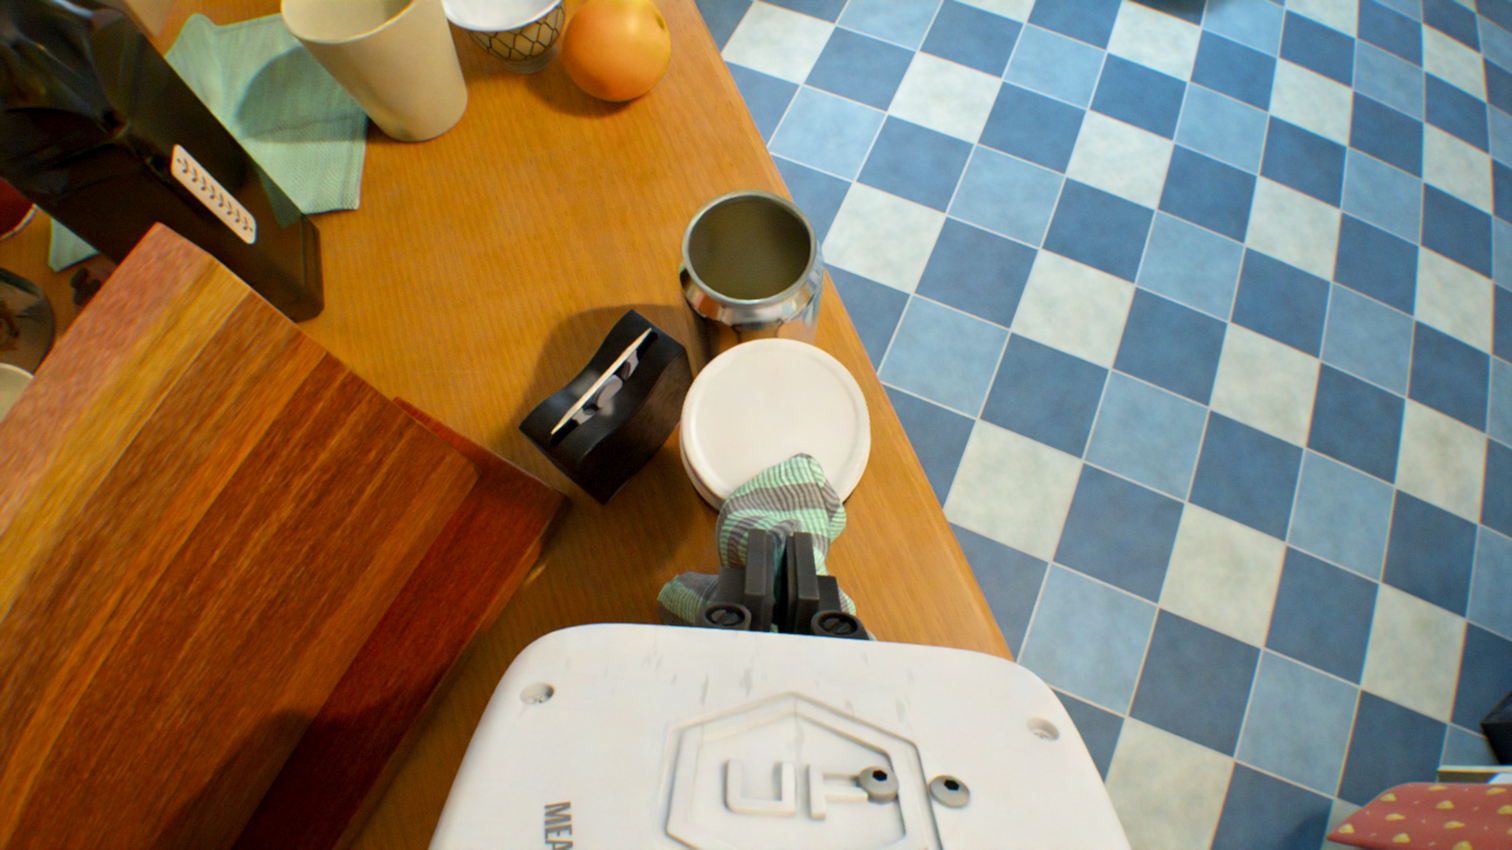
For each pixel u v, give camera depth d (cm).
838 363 29.6
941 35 169.8
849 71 166.1
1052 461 135.9
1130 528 131.7
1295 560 129.5
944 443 137.1
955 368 142.0
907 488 40.9
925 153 158.5
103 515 19.2
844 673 13.0
